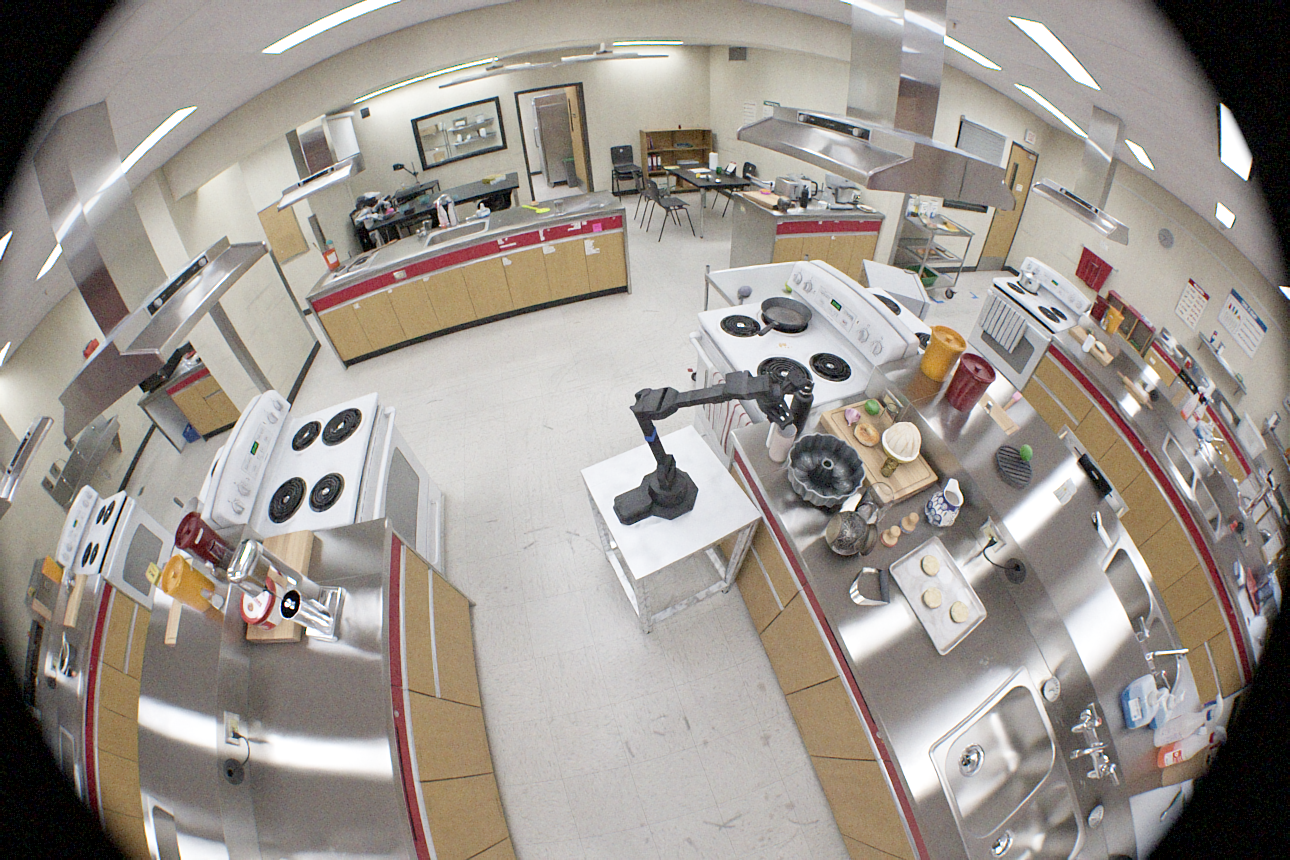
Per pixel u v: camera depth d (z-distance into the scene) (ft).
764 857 3.177
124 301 1.713
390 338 11.238
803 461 4.233
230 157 4.815
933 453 3.867
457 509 7.576
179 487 8.082
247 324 8.288
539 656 5.607
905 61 2.466
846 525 3.249
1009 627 2.564
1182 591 2.282
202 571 2.854
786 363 5.373
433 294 10.769
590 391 9.692
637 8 5.807
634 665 5.476
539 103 19.626
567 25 5.833
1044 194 5.434
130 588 3.732
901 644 2.765
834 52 7.043
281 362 10.038
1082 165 4.322
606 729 4.794
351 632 3.073
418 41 5.110
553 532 7.167
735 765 4.273
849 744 2.964
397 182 16.689
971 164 2.690
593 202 11.155
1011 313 7.361
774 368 5.288
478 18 5.171
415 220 17.214
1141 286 7.207
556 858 3.338
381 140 14.730
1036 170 10.520
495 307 11.761
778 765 4.180
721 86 16.324
